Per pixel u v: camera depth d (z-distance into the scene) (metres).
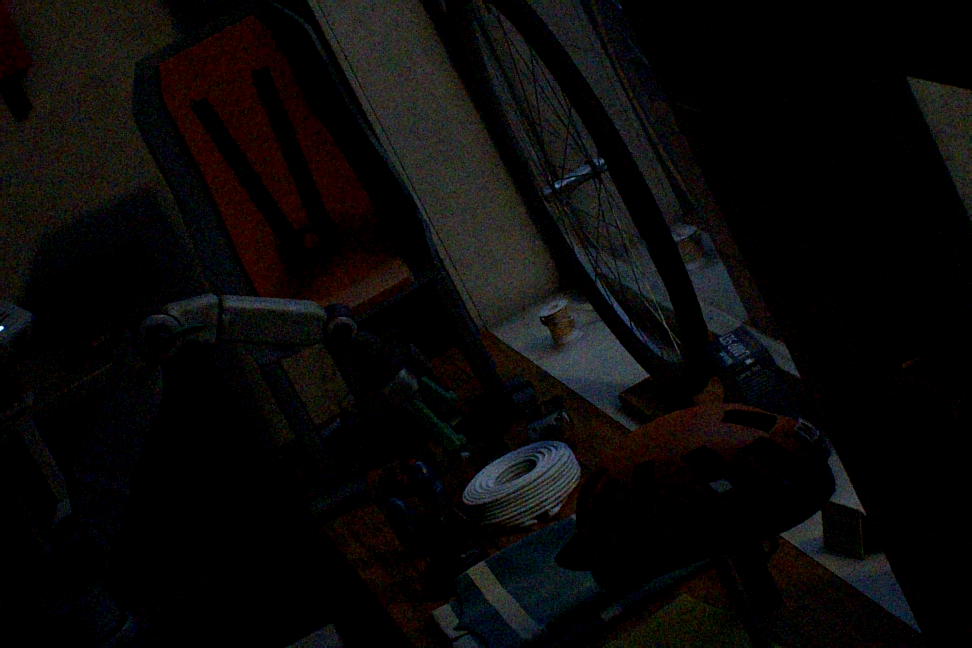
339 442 4.313
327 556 4.862
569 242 3.900
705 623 3.012
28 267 4.630
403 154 4.408
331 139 4.200
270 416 4.789
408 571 3.629
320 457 4.019
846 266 2.229
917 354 2.130
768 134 2.248
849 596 2.909
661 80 2.484
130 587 4.461
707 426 2.650
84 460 3.376
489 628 3.291
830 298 2.303
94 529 3.381
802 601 2.955
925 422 2.271
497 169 4.454
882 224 2.138
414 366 3.493
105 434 3.377
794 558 3.071
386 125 4.392
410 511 3.633
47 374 4.321
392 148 4.402
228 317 3.400
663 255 3.317
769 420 2.678
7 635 4.223
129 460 3.391
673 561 2.621
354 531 3.883
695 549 2.611
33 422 4.164
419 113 4.403
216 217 4.204
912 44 1.631
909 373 2.129
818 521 3.137
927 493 2.349
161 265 4.690
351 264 4.209
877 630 2.802
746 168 2.303
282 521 4.401
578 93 3.293
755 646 2.752
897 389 2.101
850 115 2.066
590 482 2.703
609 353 4.080
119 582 4.514
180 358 4.706
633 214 3.645
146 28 4.611
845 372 2.487
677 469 2.620
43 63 4.575
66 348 4.253
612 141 3.283
